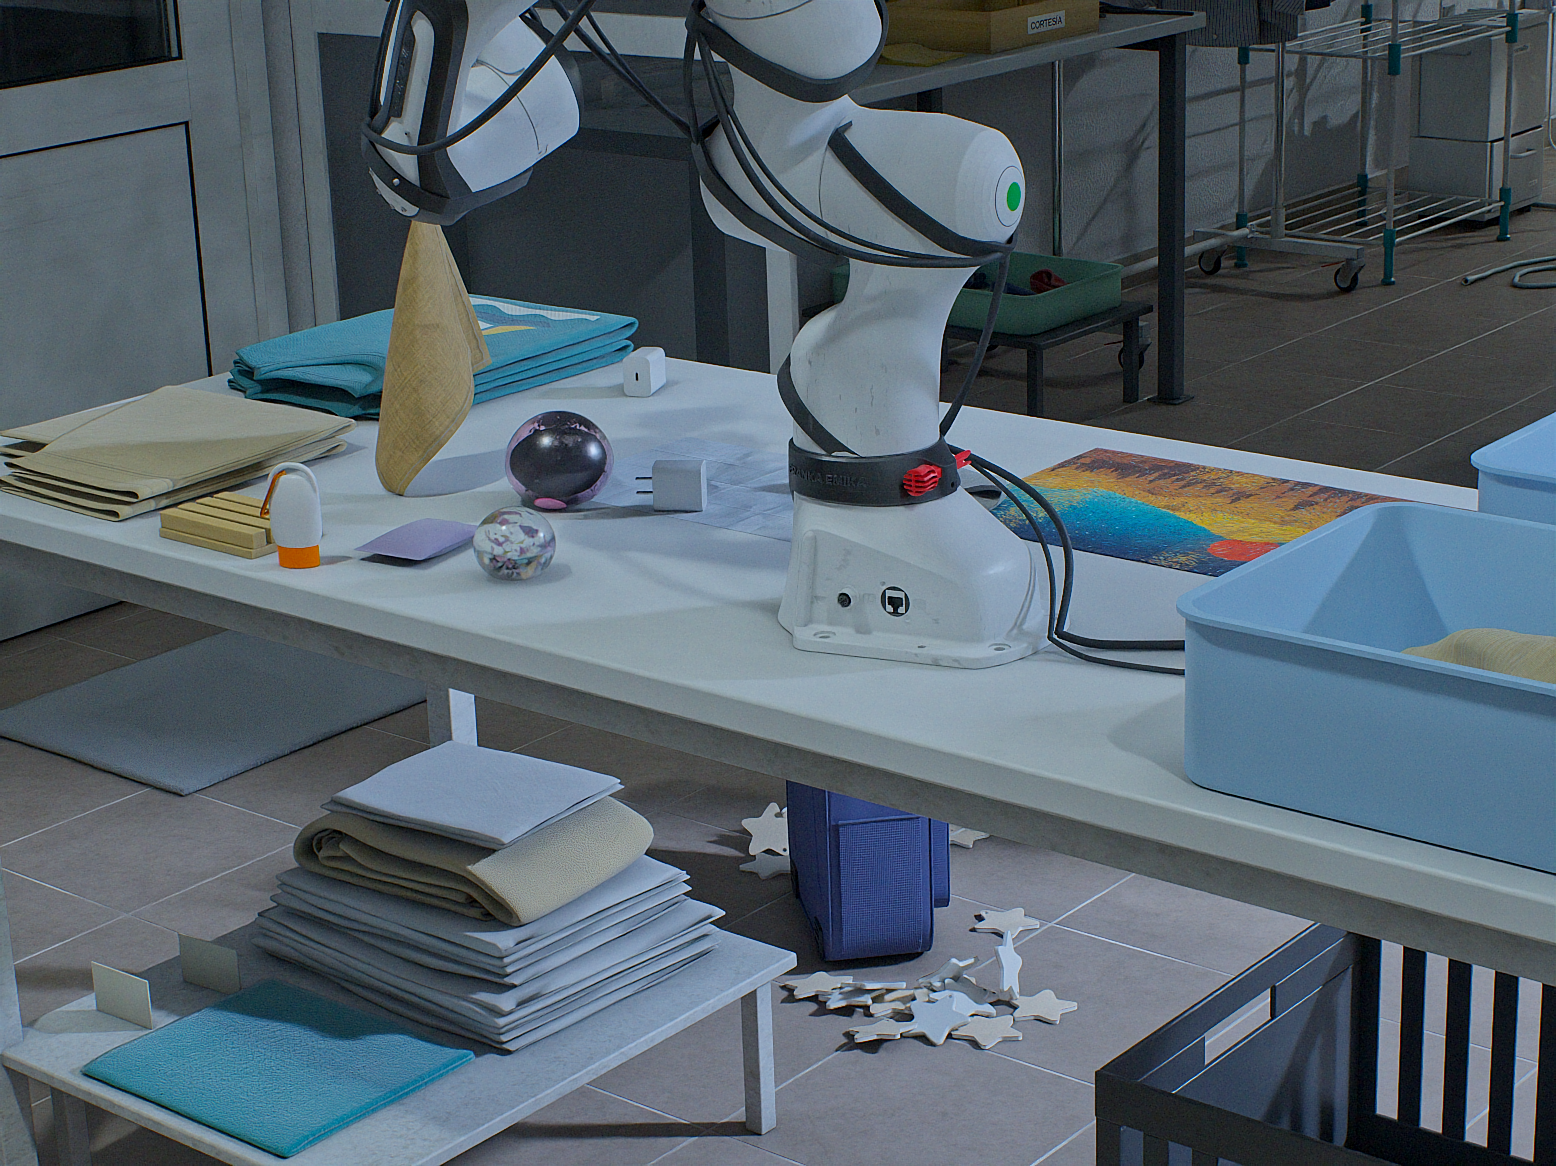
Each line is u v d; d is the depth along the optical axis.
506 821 3.009
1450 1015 2.561
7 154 4.670
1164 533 2.457
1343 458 5.593
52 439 2.785
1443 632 2.106
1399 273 7.123
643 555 2.451
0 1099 2.973
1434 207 7.635
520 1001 2.923
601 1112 3.222
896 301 2.141
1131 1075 2.321
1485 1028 3.338
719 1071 3.304
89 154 4.797
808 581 2.217
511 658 2.265
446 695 3.380
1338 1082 2.610
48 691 4.590
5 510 2.647
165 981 3.107
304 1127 2.766
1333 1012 2.578
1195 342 6.522
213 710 4.470
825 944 3.544
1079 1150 3.105
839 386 2.175
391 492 2.652
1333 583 2.062
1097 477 2.623
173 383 5.013
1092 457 2.686
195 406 2.863
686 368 3.067
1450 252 7.334
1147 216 7.080
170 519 2.538
